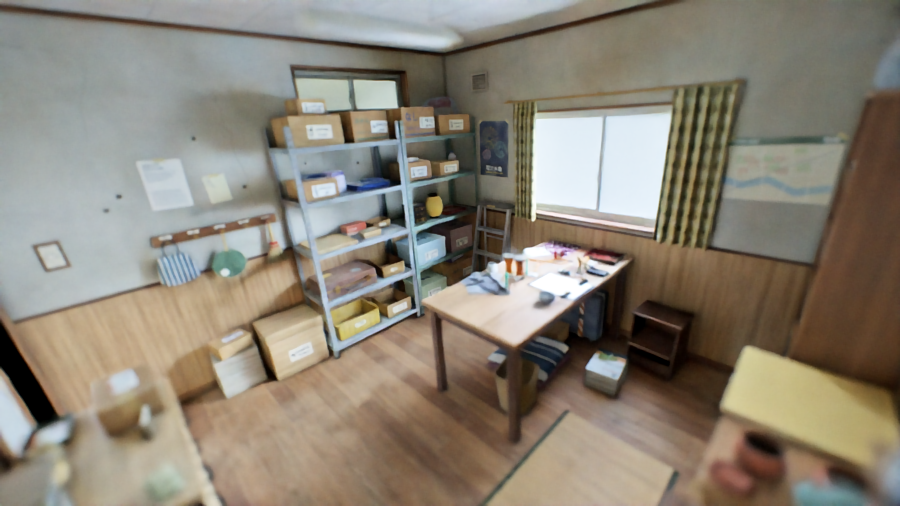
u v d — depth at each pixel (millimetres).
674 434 2088
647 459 1943
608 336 3030
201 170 2350
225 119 2382
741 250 2276
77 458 1186
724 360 2539
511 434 2080
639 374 2576
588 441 2069
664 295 2699
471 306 2170
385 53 3082
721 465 1070
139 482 1092
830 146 1867
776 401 1269
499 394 2303
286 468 2013
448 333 3200
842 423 1169
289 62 2577
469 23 2468
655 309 2597
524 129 3028
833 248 1314
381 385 2610
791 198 2035
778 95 1948
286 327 2675
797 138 1945
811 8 1774
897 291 1234
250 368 2637
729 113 2054
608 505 1727
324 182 2589
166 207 2263
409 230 3174
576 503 1744
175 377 2498
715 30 2050
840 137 1833
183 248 2373
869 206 1220
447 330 3247
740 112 2080
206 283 2508
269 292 2826
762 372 1409
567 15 2405
